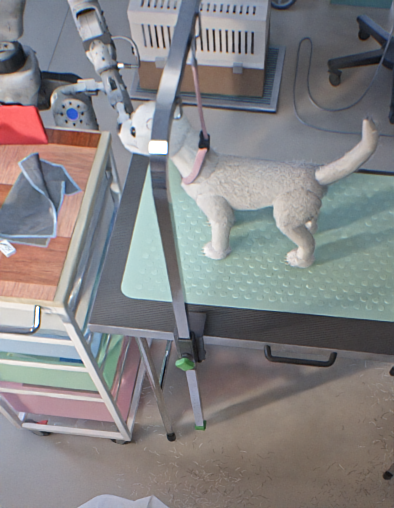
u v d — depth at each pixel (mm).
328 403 1887
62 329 1221
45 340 1243
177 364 1062
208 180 960
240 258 1119
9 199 1115
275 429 1855
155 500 1767
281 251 1126
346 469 1815
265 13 2006
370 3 2474
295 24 2451
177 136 888
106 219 1288
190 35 718
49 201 1122
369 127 863
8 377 1481
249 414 1870
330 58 2390
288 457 1825
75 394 1524
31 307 1095
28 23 2430
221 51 2340
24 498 1769
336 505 1777
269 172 956
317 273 1111
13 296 1060
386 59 2250
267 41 2218
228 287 1097
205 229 1140
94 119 1408
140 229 1138
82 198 1134
